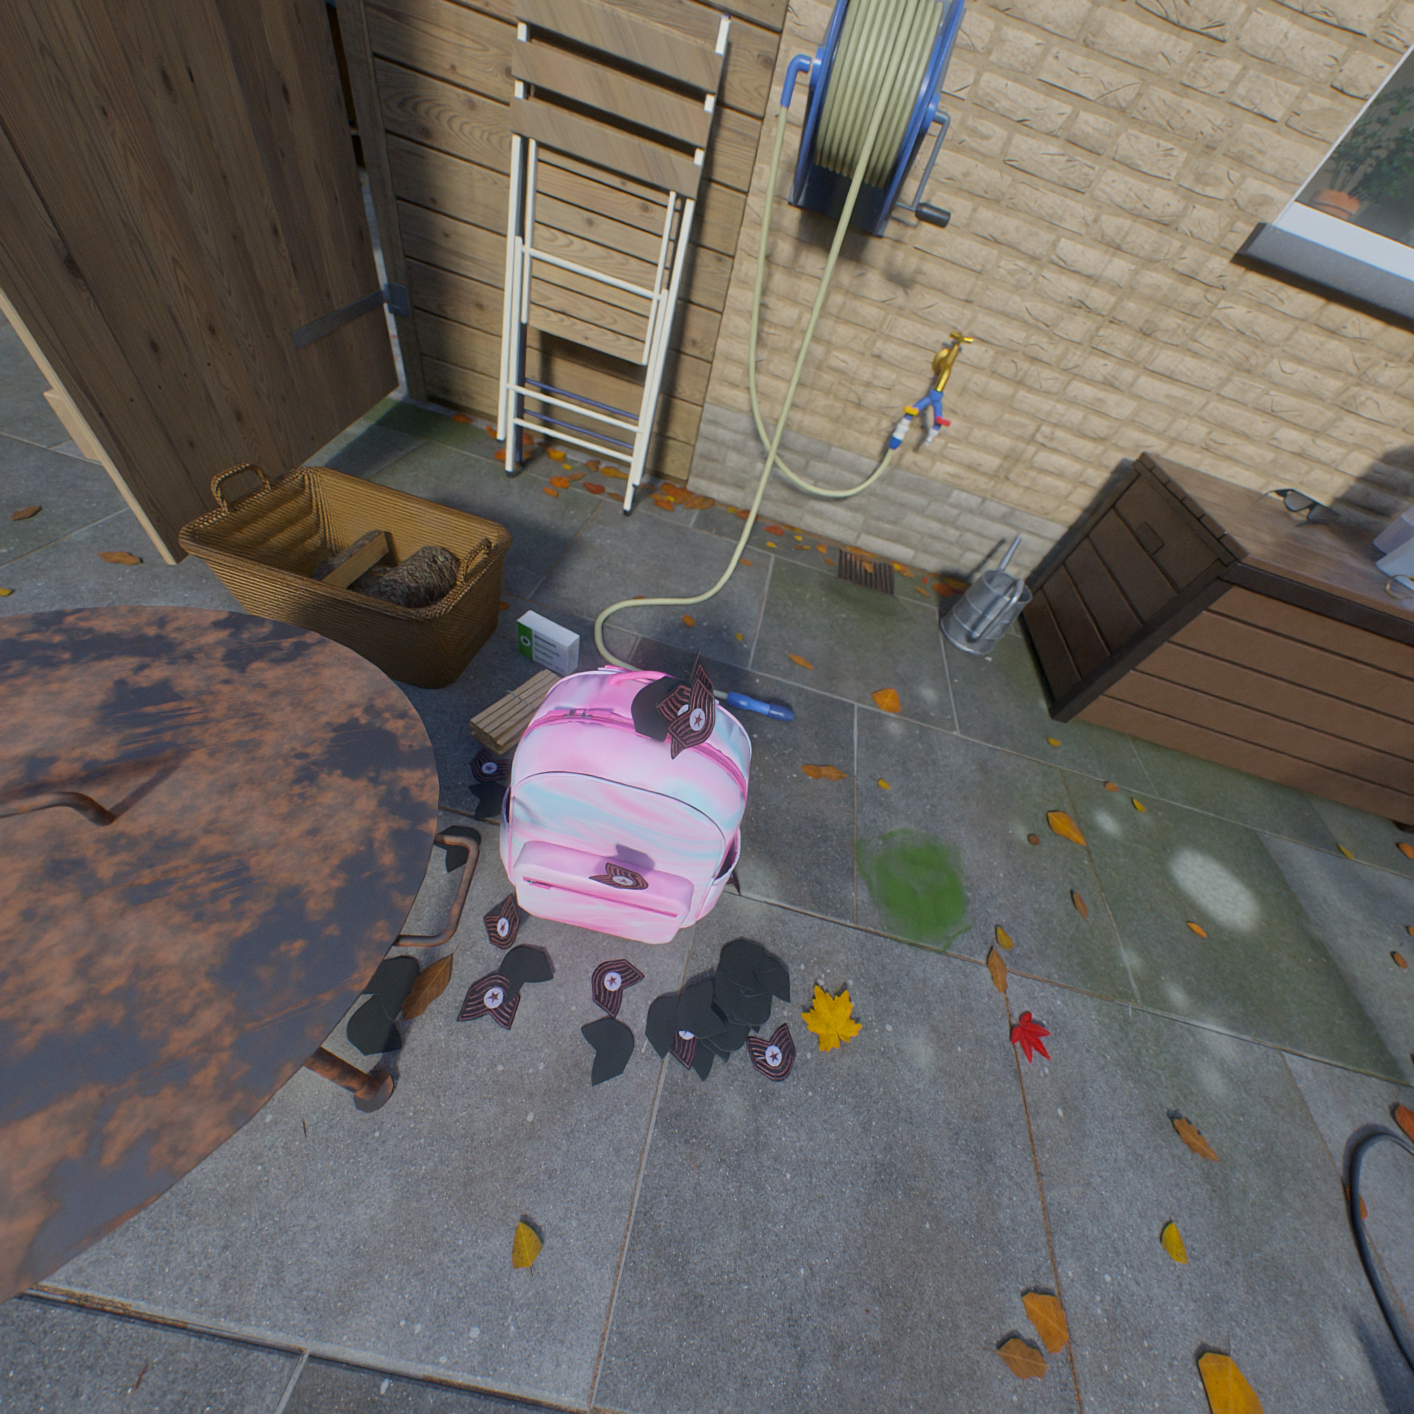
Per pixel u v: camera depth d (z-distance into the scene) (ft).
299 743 1.742
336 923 1.452
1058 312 4.493
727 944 2.925
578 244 4.336
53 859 1.365
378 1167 2.041
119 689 1.707
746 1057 2.591
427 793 1.766
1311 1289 2.544
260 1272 1.811
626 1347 1.903
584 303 4.562
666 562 5.180
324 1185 1.976
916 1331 2.115
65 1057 1.151
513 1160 2.147
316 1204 1.941
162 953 1.304
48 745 1.542
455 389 5.879
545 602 4.371
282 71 3.650
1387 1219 2.844
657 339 4.574
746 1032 2.623
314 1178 1.981
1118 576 4.792
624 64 3.923
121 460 3.034
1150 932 3.701
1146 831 4.371
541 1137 2.214
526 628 3.707
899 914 3.300
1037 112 3.733
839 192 4.176
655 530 5.510
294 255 4.045
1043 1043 3.000
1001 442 5.278
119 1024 1.205
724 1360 1.941
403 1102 2.178
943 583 6.293
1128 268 4.219
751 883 3.193
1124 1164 2.697
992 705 4.983
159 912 1.354
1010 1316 2.214
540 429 5.117
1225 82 3.504
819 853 3.450
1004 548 6.062
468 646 3.592
